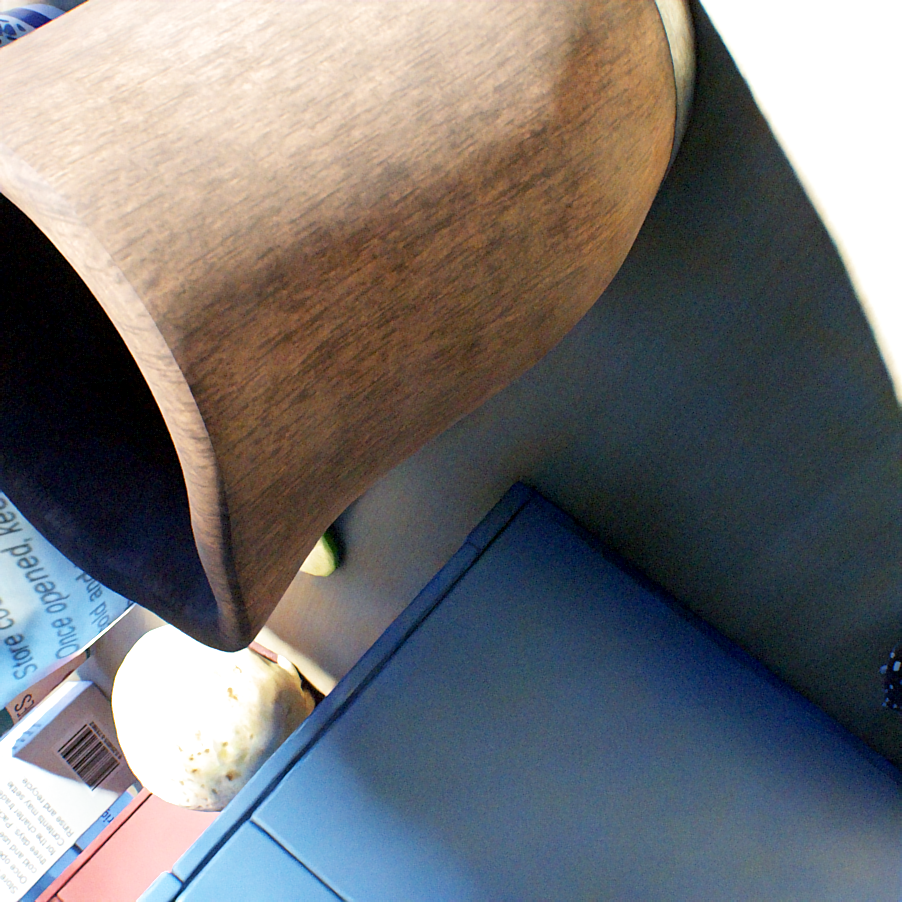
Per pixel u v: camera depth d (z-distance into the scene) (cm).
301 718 64.3
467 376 22.7
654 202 31.3
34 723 92.8
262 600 20.5
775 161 28.3
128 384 26.6
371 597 55.2
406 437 22.4
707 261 31.4
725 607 39.7
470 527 46.4
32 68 18.5
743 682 39.1
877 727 38.7
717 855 35.2
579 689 37.4
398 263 19.8
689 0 27.1
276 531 20.0
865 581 35.0
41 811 89.3
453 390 22.6
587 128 22.2
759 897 34.8
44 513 24.2
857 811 37.3
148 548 23.1
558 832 34.4
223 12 19.6
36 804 89.1
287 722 63.0
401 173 19.7
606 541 41.5
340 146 19.1
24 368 25.2
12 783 88.3
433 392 22.0
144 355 17.0
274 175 18.4
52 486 24.5
